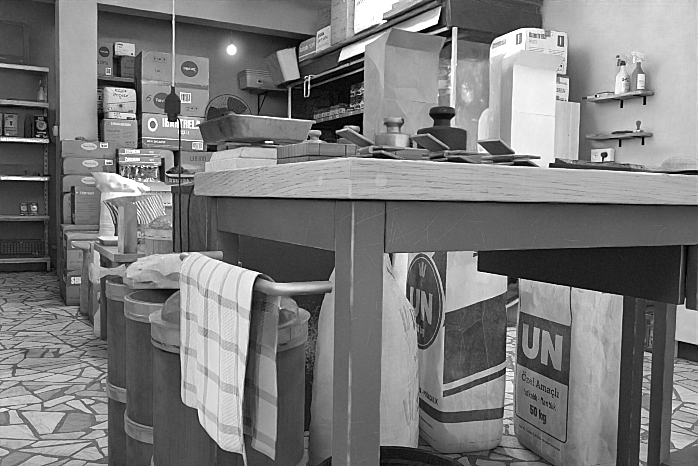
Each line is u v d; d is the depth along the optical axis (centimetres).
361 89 608.5
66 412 231.3
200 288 75.0
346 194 54.3
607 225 73.4
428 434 206.0
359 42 545.1
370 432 59.9
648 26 398.7
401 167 56.3
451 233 63.0
